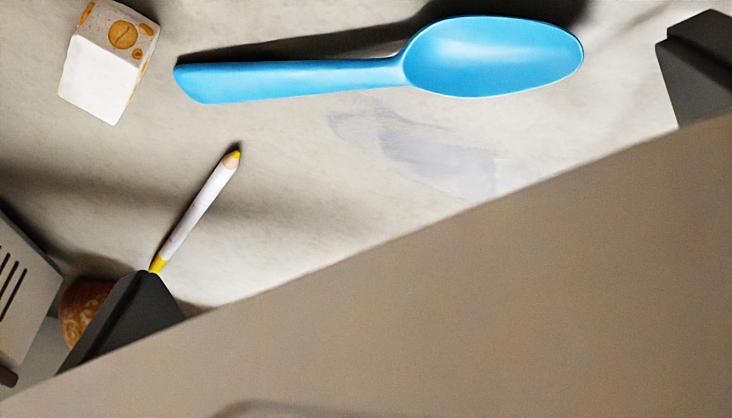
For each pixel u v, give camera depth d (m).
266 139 0.319
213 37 0.271
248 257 0.443
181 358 0.062
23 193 0.492
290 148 0.318
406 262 0.054
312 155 0.316
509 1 0.207
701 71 0.085
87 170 0.419
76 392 0.068
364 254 0.060
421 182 0.303
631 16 0.197
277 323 0.057
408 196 0.316
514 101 0.242
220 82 0.283
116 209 0.455
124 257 0.529
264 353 0.054
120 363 0.069
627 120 0.230
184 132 0.340
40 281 0.565
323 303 0.056
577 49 0.202
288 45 0.259
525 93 0.236
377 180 0.314
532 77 0.220
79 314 0.588
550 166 0.264
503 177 0.278
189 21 0.268
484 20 0.208
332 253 0.394
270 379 0.050
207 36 0.272
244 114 0.308
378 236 0.358
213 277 0.496
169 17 0.271
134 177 0.404
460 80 0.234
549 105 0.237
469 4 0.214
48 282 0.574
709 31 0.090
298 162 0.326
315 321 0.054
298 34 0.252
